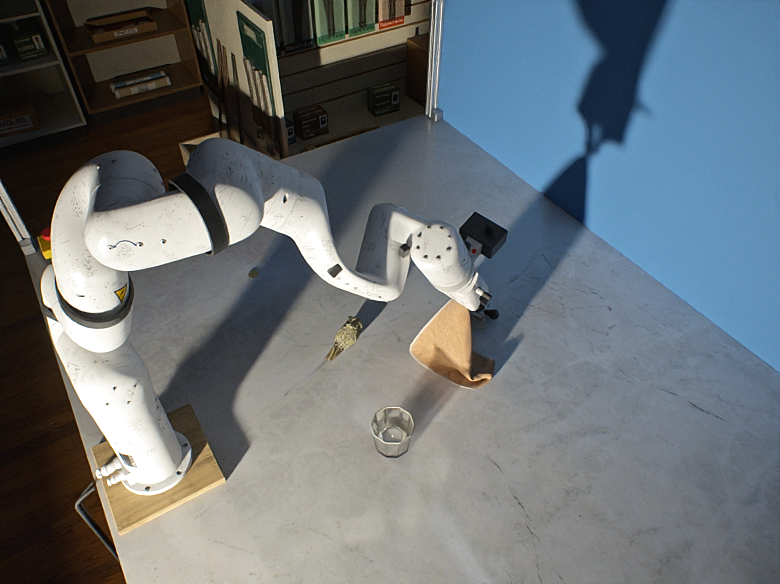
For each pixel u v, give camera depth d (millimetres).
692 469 1102
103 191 673
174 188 676
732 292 1278
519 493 1068
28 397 2286
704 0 1095
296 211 764
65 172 3306
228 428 1155
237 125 2471
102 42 3405
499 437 1146
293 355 1279
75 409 1182
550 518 1037
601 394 1215
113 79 3822
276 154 2185
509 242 1537
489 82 1690
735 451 1128
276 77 1940
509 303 1389
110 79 3822
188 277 1440
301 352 1285
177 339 1307
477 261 1487
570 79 1435
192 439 1121
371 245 856
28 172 3303
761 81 1064
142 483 1049
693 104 1191
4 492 2023
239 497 1059
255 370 1251
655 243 1405
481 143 1830
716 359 1280
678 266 1373
